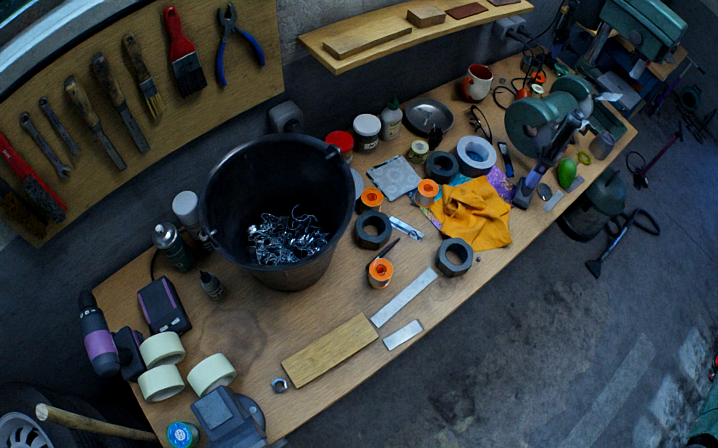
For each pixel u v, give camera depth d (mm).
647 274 2010
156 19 482
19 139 434
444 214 1026
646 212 2188
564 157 1164
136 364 730
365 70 980
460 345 1781
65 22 356
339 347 848
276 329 873
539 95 1238
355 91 1031
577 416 1632
